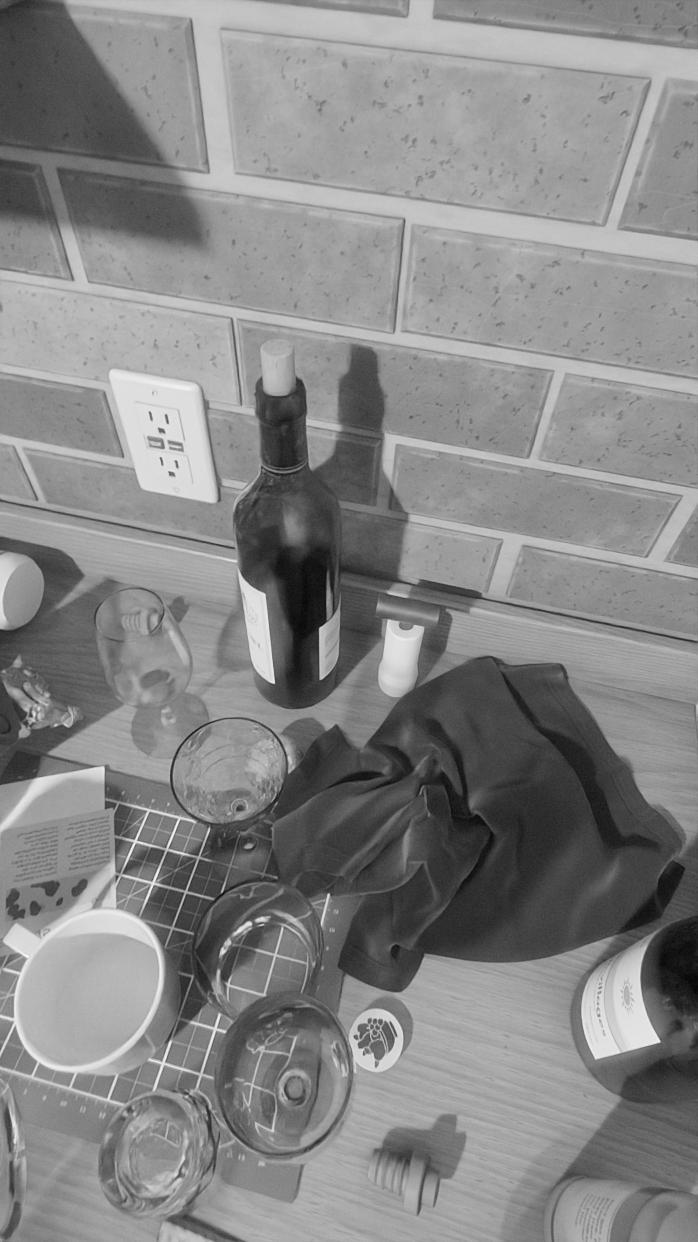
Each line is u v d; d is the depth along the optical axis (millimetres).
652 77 301
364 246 382
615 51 297
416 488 511
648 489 469
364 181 357
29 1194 392
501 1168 408
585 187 336
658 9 281
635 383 412
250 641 542
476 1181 404
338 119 338
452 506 516
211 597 654
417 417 462
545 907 491
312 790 543
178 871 502
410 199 362
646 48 294
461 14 297
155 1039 398
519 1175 406
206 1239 381
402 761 561
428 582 597
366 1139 414
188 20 322
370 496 530
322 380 458
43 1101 416
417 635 538
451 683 602
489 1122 421
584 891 492
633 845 522
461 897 499
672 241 349
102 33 332
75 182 393
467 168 342
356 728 584
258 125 348
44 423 549
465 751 561
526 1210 397
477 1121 421
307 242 388
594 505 486
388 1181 389
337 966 466
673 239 348
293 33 318
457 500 511
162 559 625
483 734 575
